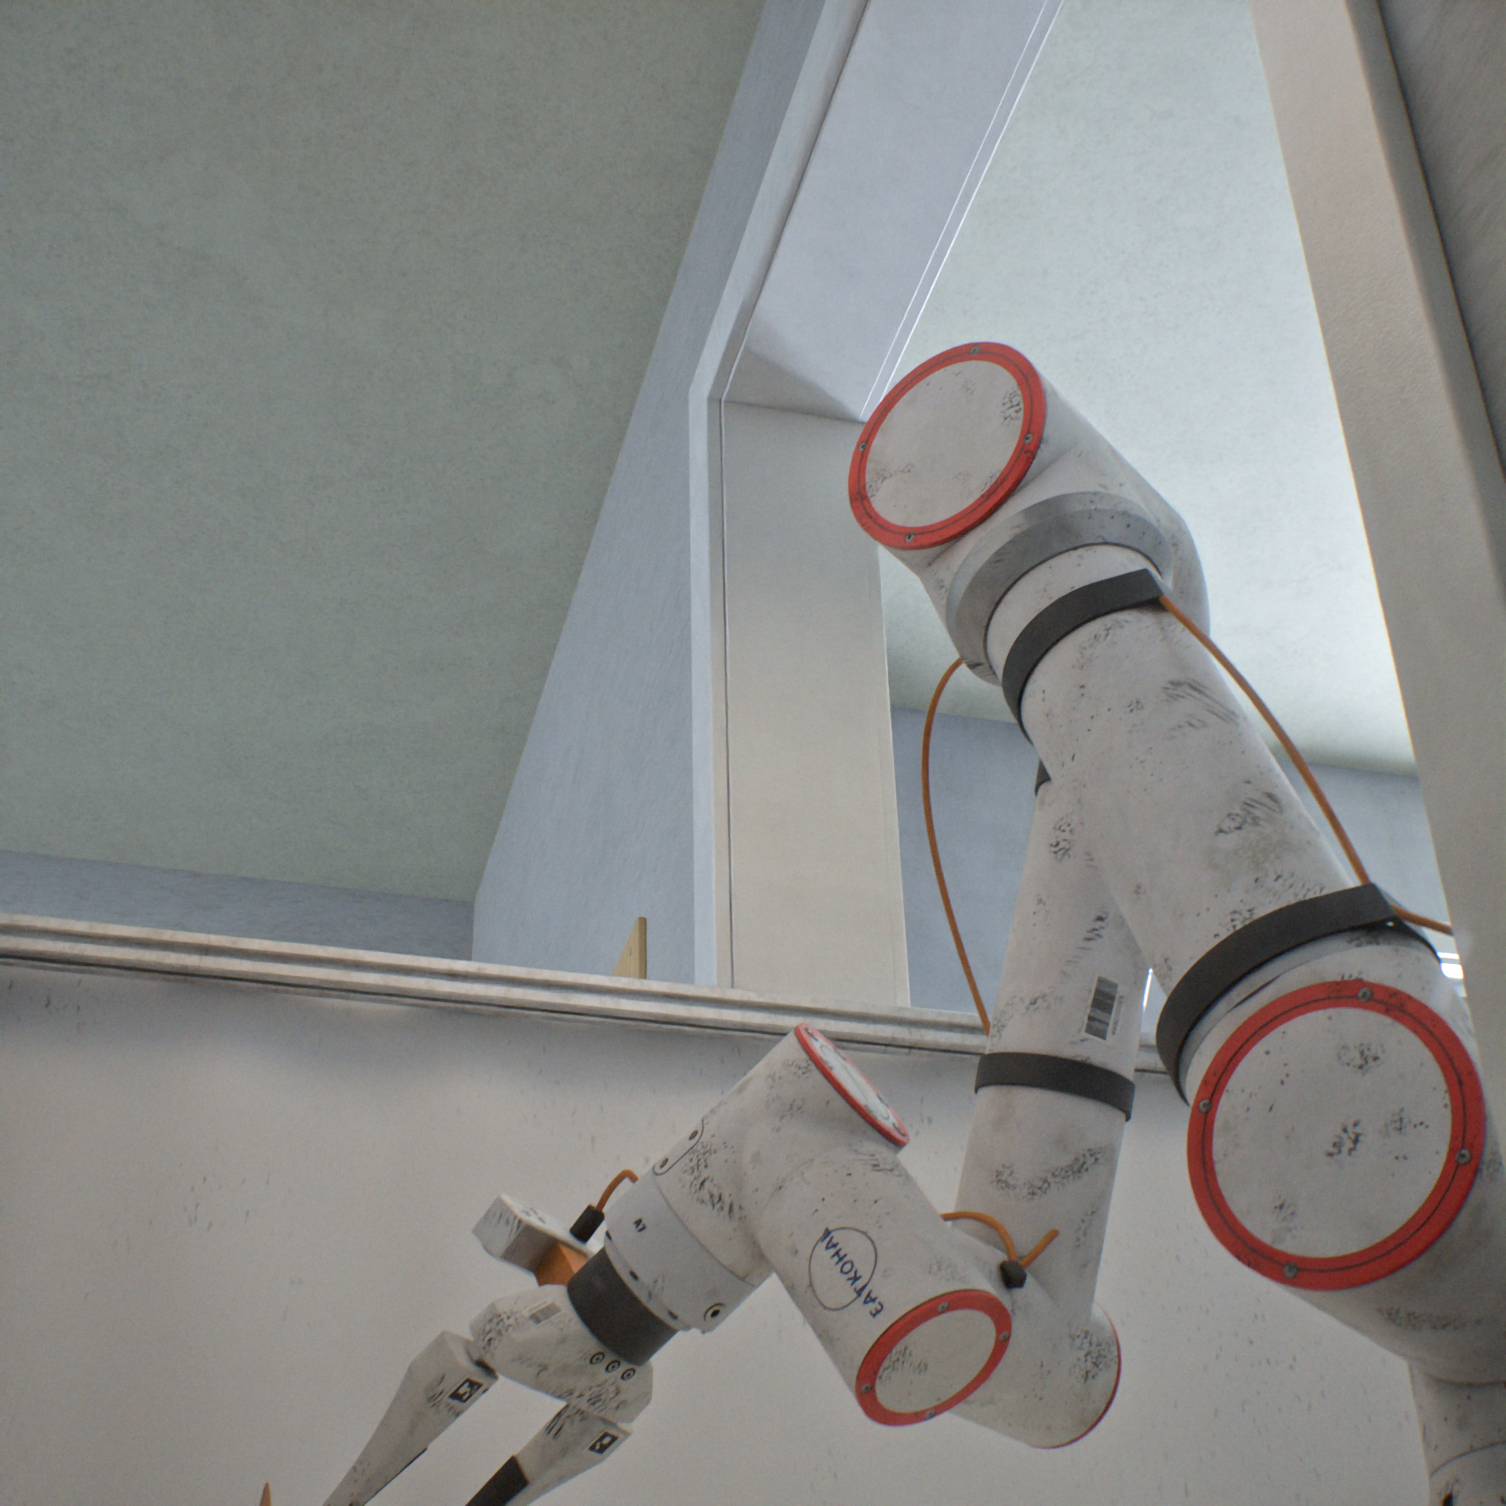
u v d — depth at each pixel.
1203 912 0.919
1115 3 2.249
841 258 2.051
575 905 2.710
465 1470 1.559
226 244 2.500
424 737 3.323
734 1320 1.670
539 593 3.038
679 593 2.305
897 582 3.031
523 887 3.176
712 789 1.966
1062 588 1.047
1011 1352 1.046
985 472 1.089
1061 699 1.019
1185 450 2.816
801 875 1.933
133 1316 1.571
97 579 2.996
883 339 2.140
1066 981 1.137
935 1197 1.774
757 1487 1.607
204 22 2.250
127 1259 1.592
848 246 2.039
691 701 2.178
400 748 3.346
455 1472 1.558
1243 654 3.182
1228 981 0.881
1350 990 0.845
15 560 2.960
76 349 2.634
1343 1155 0.818
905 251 2.045
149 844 3.563
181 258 2.516
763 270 2.071
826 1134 1.067
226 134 2.370
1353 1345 1.790
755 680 2.034
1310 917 0.881
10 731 3.292
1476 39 0.862
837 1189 1.040
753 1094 1.093
